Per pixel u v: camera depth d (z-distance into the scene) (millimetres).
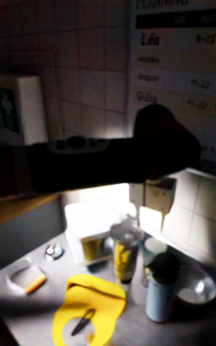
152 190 650
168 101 819
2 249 1412
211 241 893
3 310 848
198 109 757
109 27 889
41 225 1564
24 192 400
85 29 972
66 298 891
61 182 397
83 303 873
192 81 740
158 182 645
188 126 799
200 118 762
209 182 820
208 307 849
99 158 401
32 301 882
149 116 530
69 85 1158
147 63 826
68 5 989
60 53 1126
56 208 1607
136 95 902
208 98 723
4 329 1664
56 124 1347
